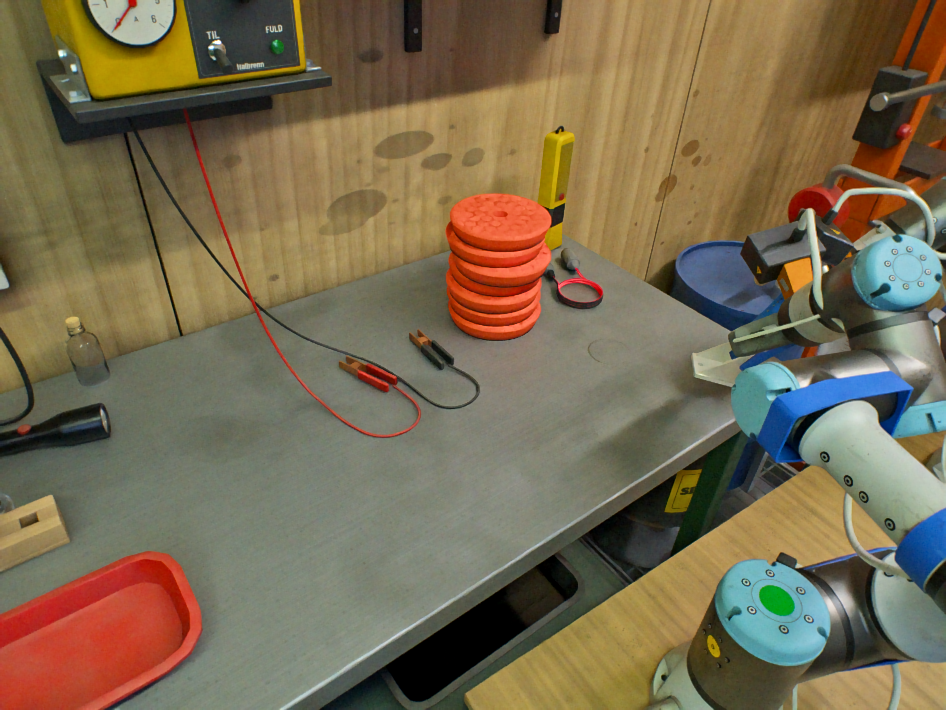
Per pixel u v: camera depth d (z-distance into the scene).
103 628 0.625
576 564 1.523
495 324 1.003
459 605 0.680
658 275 1.768
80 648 0.609
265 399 0.894
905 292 0.527
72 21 0.581
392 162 1.077
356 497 0.767
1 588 0.657
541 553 0.738
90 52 0.599
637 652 0.728
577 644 0.733
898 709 0.691
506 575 0.712
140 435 0.831
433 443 0.842
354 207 1.077
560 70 1.193
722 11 1.376
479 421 0.877
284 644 0.624
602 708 0.679
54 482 0.766
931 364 0.531
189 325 1.007
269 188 0.971
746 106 1.609
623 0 1.198
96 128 0.789
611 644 0.734
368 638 0.632
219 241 0.966
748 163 1.752
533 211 0.978
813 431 0.486
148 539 0.710
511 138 1.205
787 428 0.487
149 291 0.941
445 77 1.055
